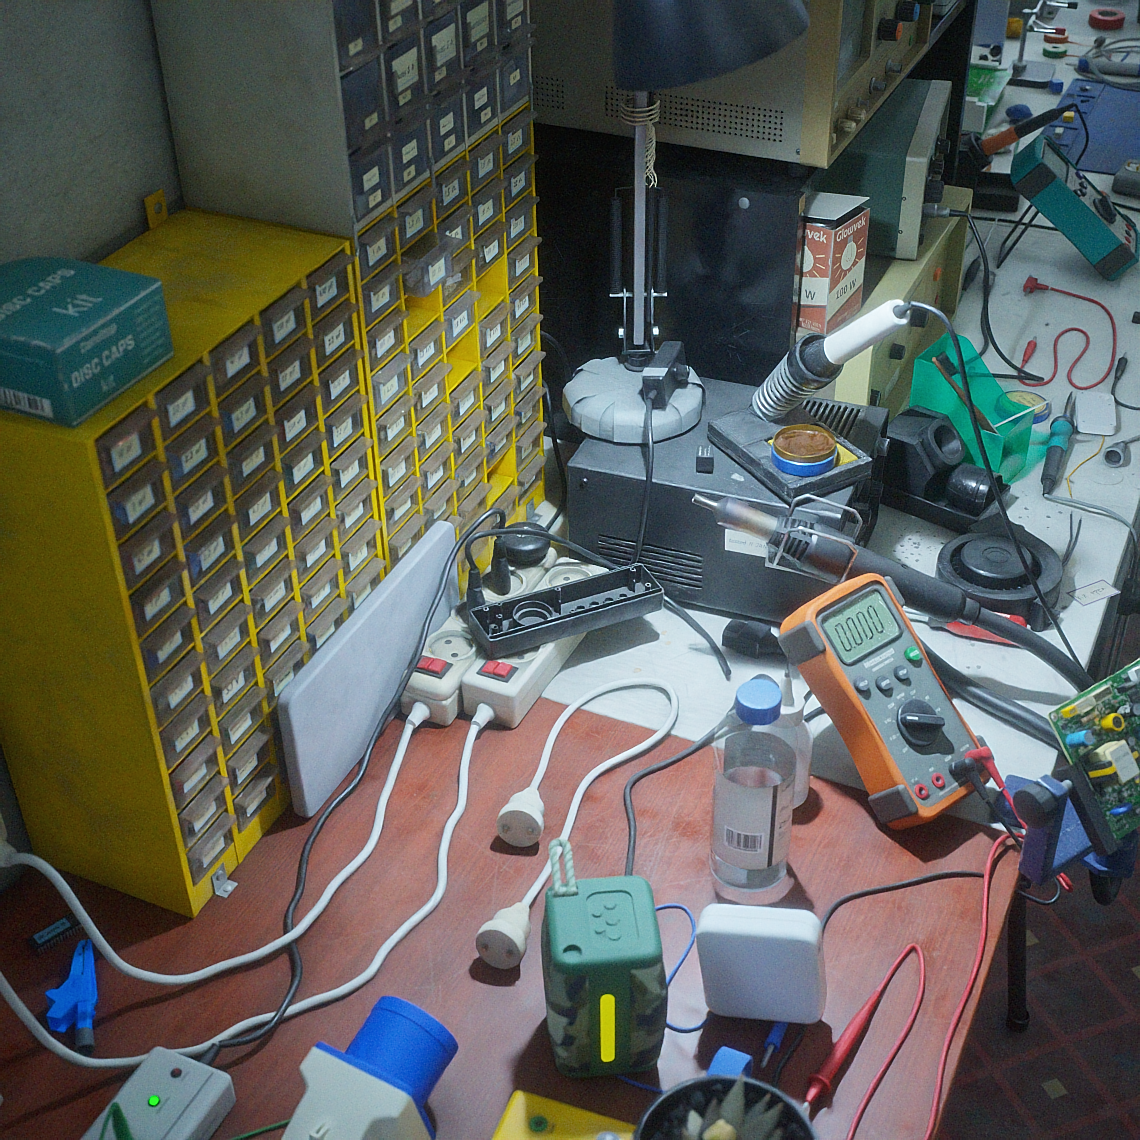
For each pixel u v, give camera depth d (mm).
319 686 1256
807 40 1434
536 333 1542
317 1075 1013
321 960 1183
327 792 1311
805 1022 1109
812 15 1418
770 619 1476
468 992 1157
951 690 1409
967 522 1584
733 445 1448
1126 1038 2052
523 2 1361
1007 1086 1998
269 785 1286
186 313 1104
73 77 1111
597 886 1074
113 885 1238
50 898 1236
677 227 1548
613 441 1482
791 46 1443
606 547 1499
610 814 1297
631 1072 1091
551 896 1068
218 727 1213
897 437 1595
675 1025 1131
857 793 1310
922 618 1491
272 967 1179
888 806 1254
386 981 1166
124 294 1006
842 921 1203
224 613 1157
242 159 1197
